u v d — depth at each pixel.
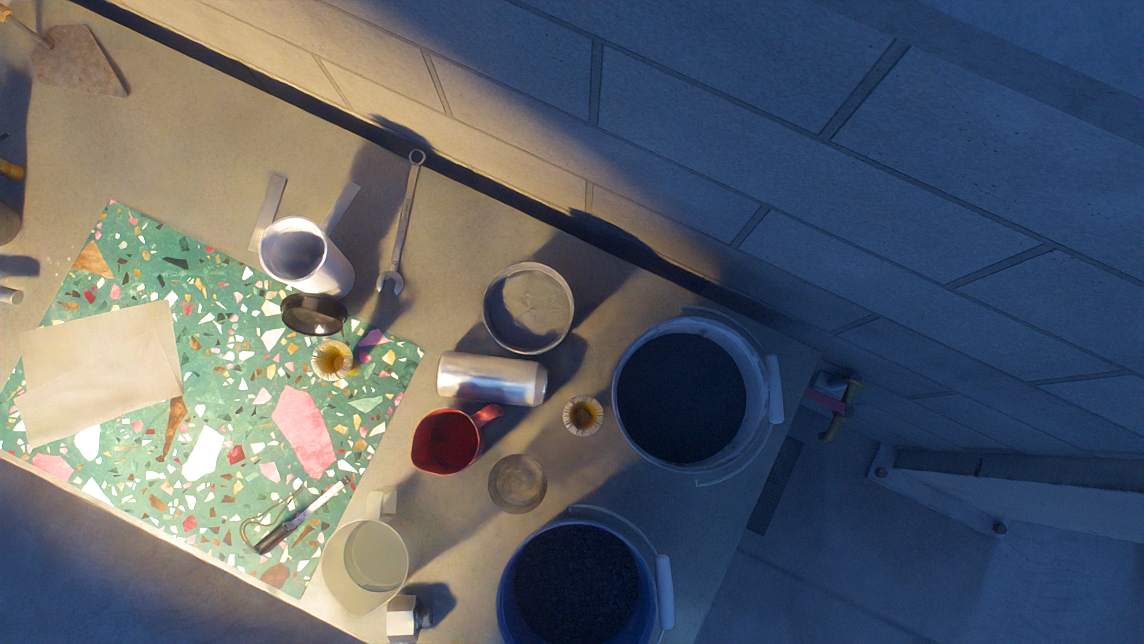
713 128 0.773
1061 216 0.637
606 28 0.685
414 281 1.293
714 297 1.404
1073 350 0.887
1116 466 1.211
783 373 1.272
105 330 1.281
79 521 2.033
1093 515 1.438
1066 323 0.827
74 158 1.322
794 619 1.996
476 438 1.250
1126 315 0.748
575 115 0.902
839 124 0.659
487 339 1.281
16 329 1.287
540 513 1.247
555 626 1.174
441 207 1.308
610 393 1.269
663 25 0.639
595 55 0.741
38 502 2.040
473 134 1.145
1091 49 0.455
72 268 1.295
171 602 2.008
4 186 1.316
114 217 1.306
